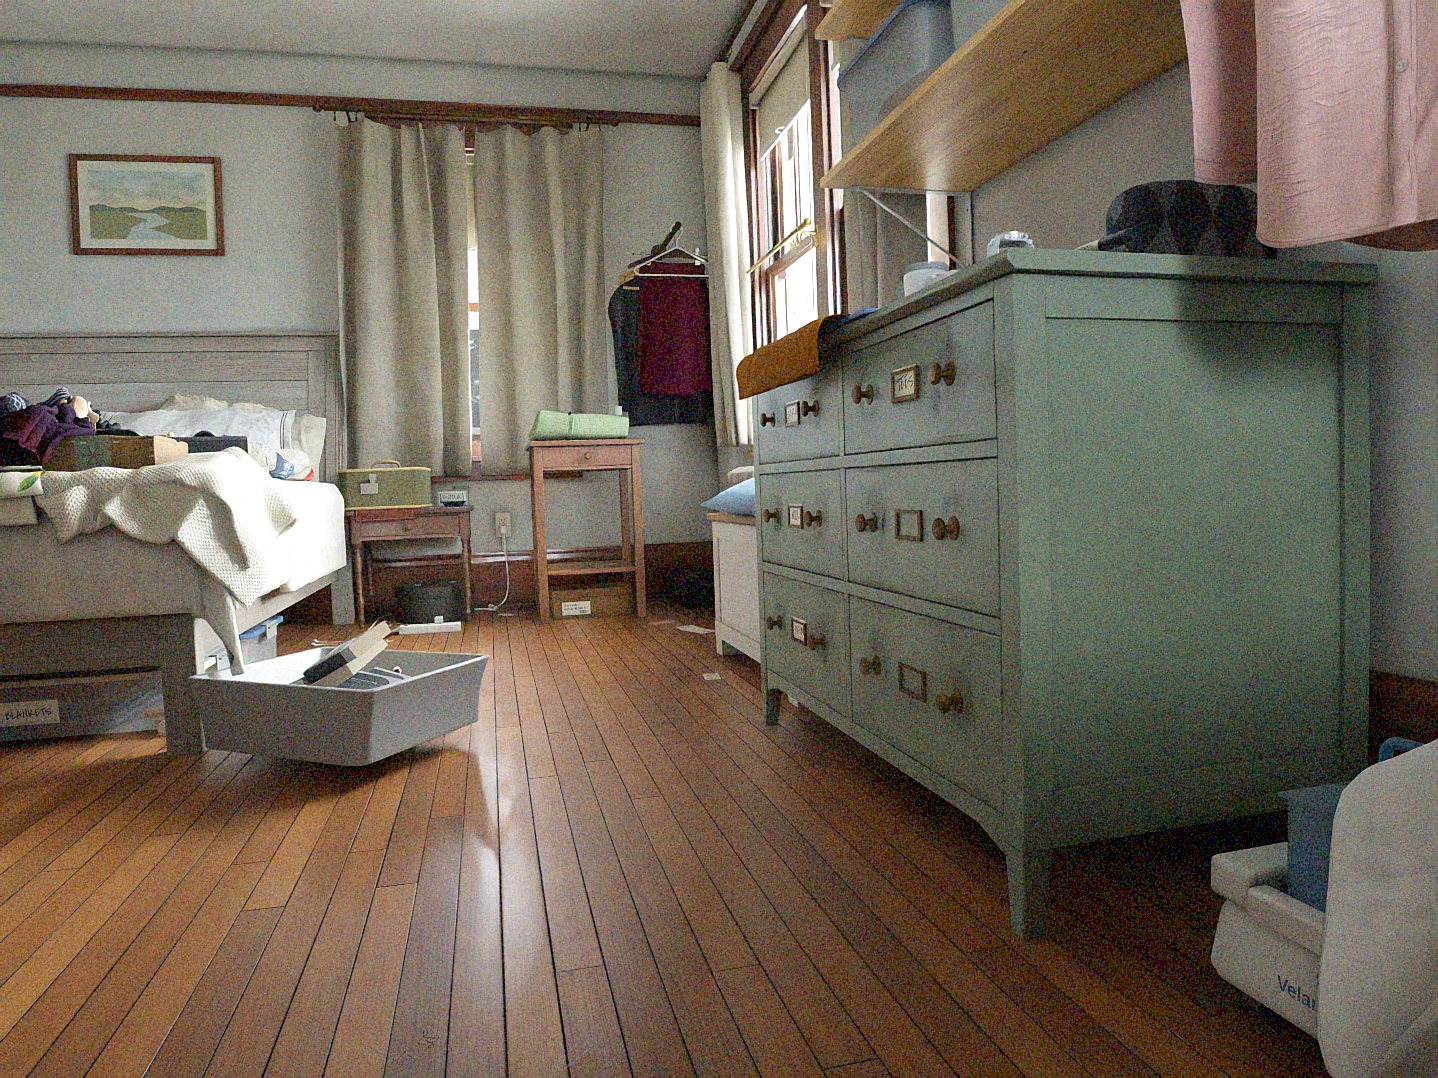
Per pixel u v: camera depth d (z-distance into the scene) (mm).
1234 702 1139
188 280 4061
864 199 2284
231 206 4092
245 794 1707
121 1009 974
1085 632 1082
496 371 4303
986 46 1420
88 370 3899
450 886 1278
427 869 1339
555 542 4503
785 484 1867
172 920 1189
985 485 1113
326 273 4201
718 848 1385
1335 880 532
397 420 4221
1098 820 1090
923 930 1105
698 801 1597
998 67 1496
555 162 4238
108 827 1544
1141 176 1600
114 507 1858
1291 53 866
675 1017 942
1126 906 1142
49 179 3908
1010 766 1084
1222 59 1026
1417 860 444
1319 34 841
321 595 4233
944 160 1936
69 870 1360
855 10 1954
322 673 1871
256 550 2002
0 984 1028
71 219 3936
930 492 1254
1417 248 948
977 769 1163
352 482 3792
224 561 1946
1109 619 1089
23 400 2058
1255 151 1037
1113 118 1662
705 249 4627
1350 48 821
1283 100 879
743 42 3902
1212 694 1130
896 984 987
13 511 1837
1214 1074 808
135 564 1895
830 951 1064
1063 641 1075
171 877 1329
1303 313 1135
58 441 1981
